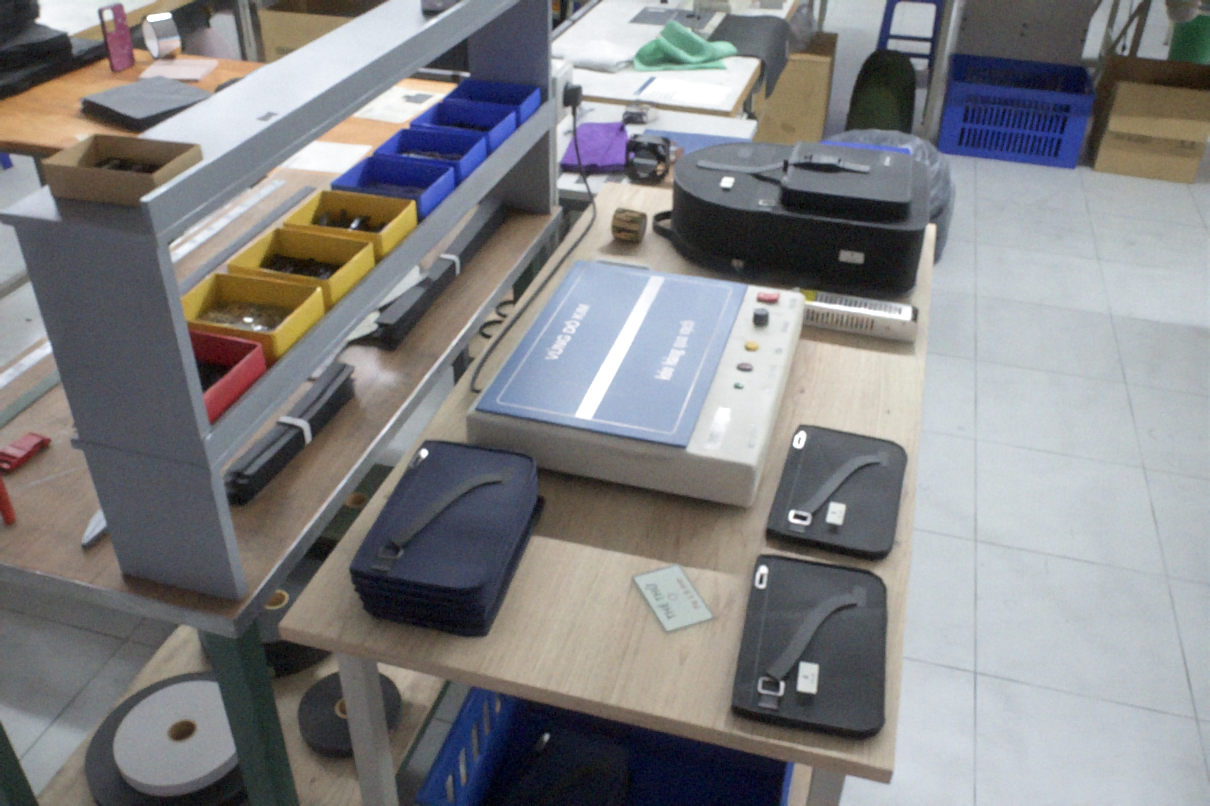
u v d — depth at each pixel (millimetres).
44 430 1304
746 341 1379
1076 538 2397
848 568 1115
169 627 2120
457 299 1598
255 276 1185
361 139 2249
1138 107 4042
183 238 1752
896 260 1582
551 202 1848
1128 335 3158
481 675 1001
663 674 1004
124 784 1573
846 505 1201
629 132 2313
